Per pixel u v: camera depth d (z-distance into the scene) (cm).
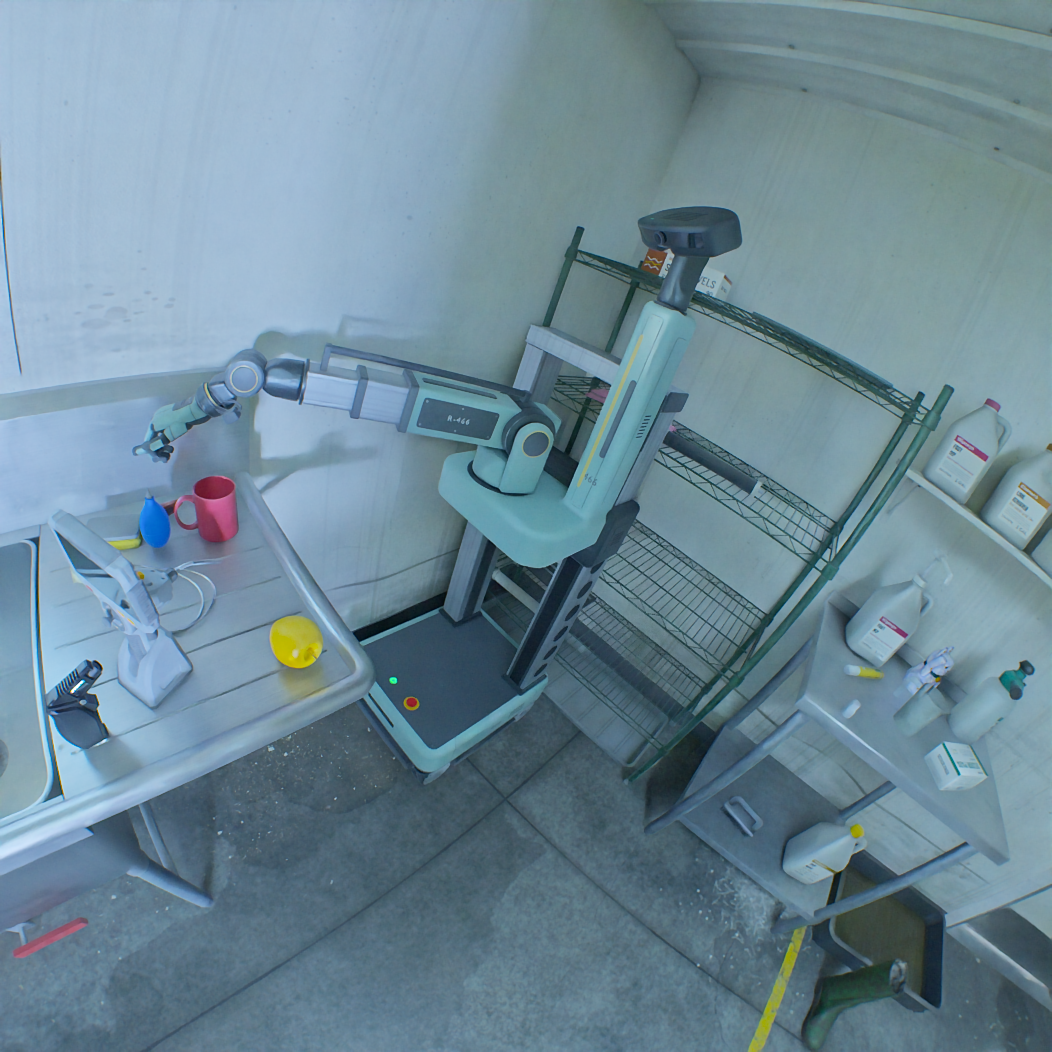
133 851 42.4
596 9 68.0
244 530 74.1
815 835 103.2
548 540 84.6
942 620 103.8
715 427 143.6
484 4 55.0
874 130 79.9
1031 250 63.7
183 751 38.6
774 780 137.6
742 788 131.9
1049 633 79.3
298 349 83.4
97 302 47.4
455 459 97.8
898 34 46.4
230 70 39.5
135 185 41.4
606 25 73.0
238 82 41.7
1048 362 69.2
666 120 110.0
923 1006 70.0
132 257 47.9
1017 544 73.9
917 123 70.3
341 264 78.5
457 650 146.8
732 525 147.5
